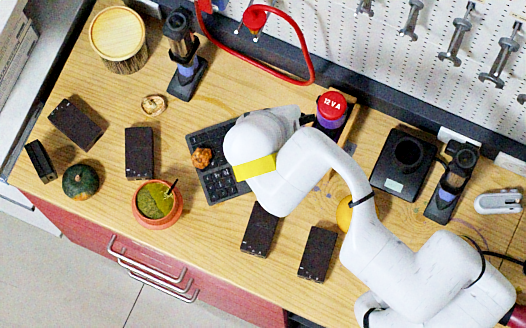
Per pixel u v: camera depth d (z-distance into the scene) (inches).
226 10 109.37
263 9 95.82
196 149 111.43
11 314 146.24
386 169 110.72
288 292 110.36
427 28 92.80
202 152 111.11
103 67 114.40
